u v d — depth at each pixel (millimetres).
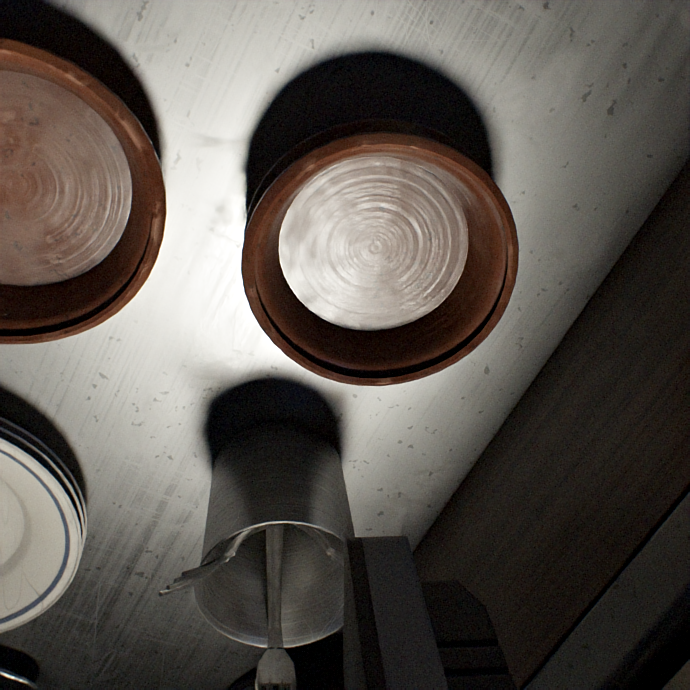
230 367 453
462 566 463
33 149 386
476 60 393
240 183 409
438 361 396
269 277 379
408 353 401
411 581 85
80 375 447
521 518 430
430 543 507
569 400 433
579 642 353
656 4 389
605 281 448
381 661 74
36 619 520
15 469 434
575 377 437
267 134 399
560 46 393
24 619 474
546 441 437
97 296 398
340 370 394
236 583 444
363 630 78
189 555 509
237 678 559
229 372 455
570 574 377
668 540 331
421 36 385
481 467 488
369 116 400
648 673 329
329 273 399
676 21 393
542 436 443
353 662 86
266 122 397
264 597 445
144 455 473
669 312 388
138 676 550
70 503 441
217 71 384
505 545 433
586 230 436
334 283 402
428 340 403
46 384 448
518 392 478
